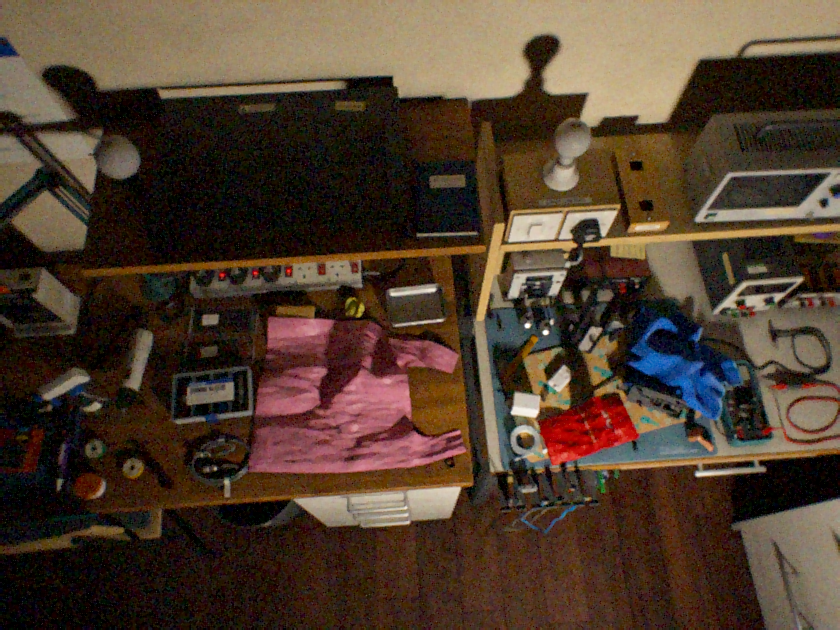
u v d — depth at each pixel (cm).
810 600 162.7
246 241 108.0
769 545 179.7
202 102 111.6
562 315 137.2
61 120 118.5
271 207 103.1
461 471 138.3
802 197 114.5
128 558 200.5
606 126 131.0
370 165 106.4
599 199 111.5
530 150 127.9
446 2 101.0
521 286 124.3
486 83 117.6
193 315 152.7
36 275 136.9
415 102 119.9
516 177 113.3
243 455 139.5
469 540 202.8
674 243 160.9
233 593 196.6
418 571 199.2
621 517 205.8
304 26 103.2
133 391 139.7
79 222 149.1
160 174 105.6
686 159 122.1
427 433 141.5
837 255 159.6
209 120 110.0
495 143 128.6
